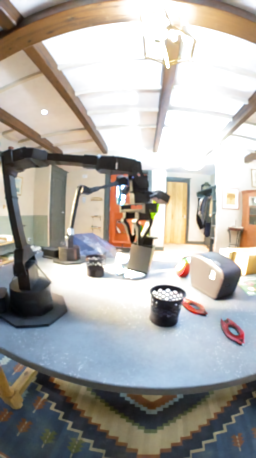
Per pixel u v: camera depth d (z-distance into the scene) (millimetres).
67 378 217
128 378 217
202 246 5479
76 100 1921
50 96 1880
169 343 307
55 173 4416
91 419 477
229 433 228
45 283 436
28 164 403
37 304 377
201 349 271
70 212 5225
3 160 362
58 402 564
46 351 268
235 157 3504
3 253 2771
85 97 1991
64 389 672
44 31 620
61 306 444
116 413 527
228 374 182
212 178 5437
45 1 381
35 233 4319
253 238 3183
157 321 380
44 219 4236
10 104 1872
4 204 3180
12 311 375
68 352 276
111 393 676
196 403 523
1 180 3009
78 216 5187
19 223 406
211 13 338
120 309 465
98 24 626
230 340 276
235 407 389
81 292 566
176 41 506
